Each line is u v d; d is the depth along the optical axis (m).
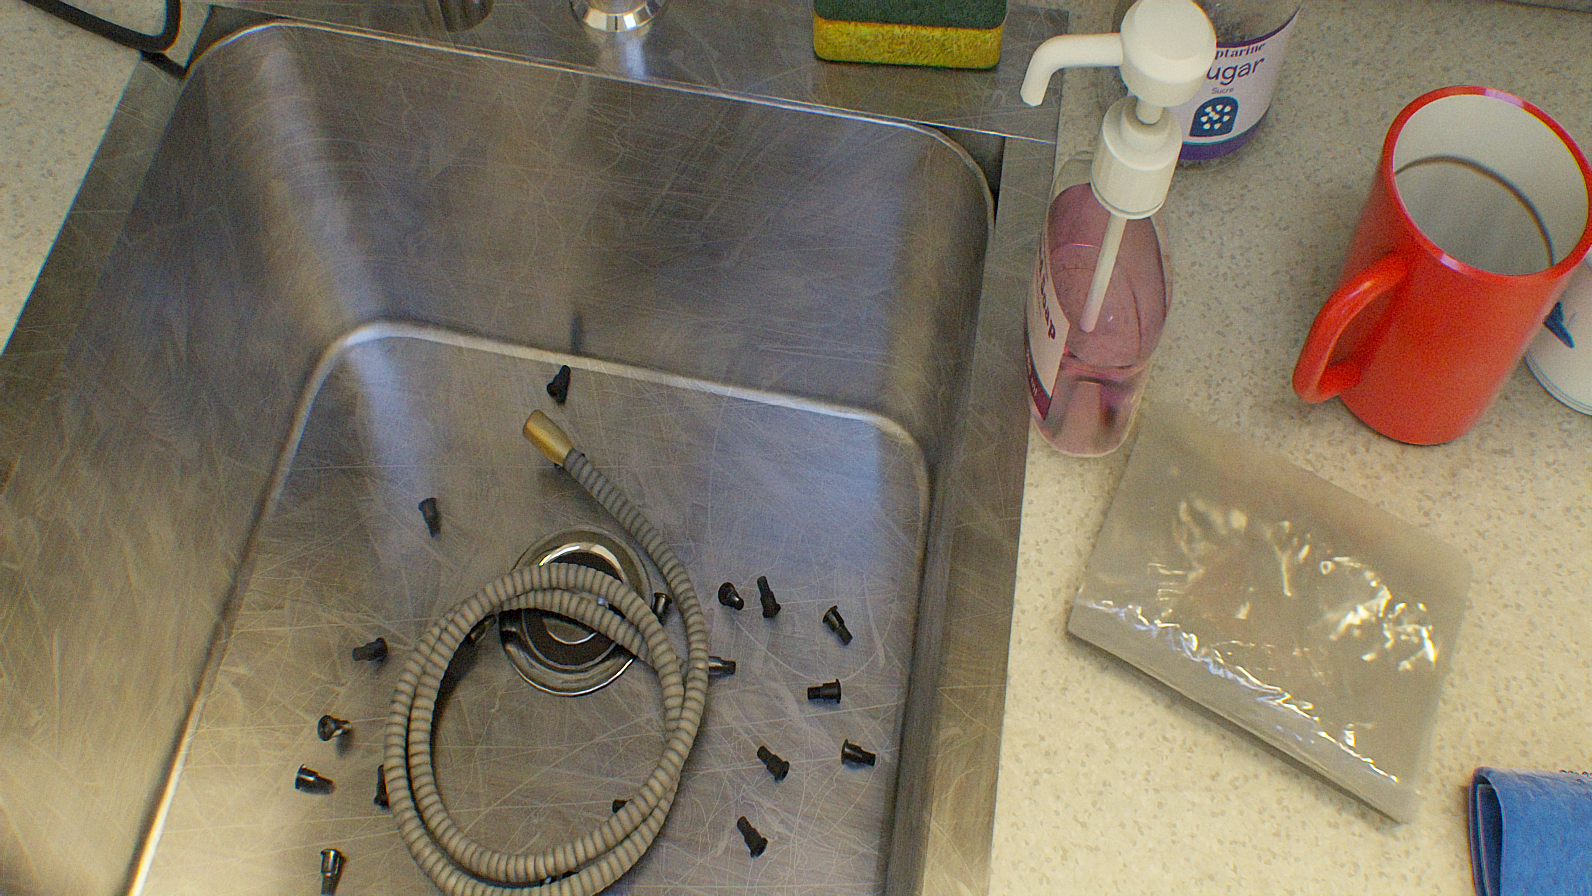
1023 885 0.541
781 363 0.843
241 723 0.775
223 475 0.786
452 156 0.779
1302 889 0.540
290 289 0.833
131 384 0.699
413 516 0.829
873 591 0.805
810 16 0.735
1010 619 0.587
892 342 0.809
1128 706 0.572
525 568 0.784
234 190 0.770
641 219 0.784
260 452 0.822
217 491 0.782
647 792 0.726
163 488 0.733
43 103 0.716
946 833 0.548
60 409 0.650
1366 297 0.556
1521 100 0.577
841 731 0.769
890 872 0.710
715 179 0.752
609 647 0.791
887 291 0.784
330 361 0.875
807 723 0.771
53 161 0.700
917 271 0.764
